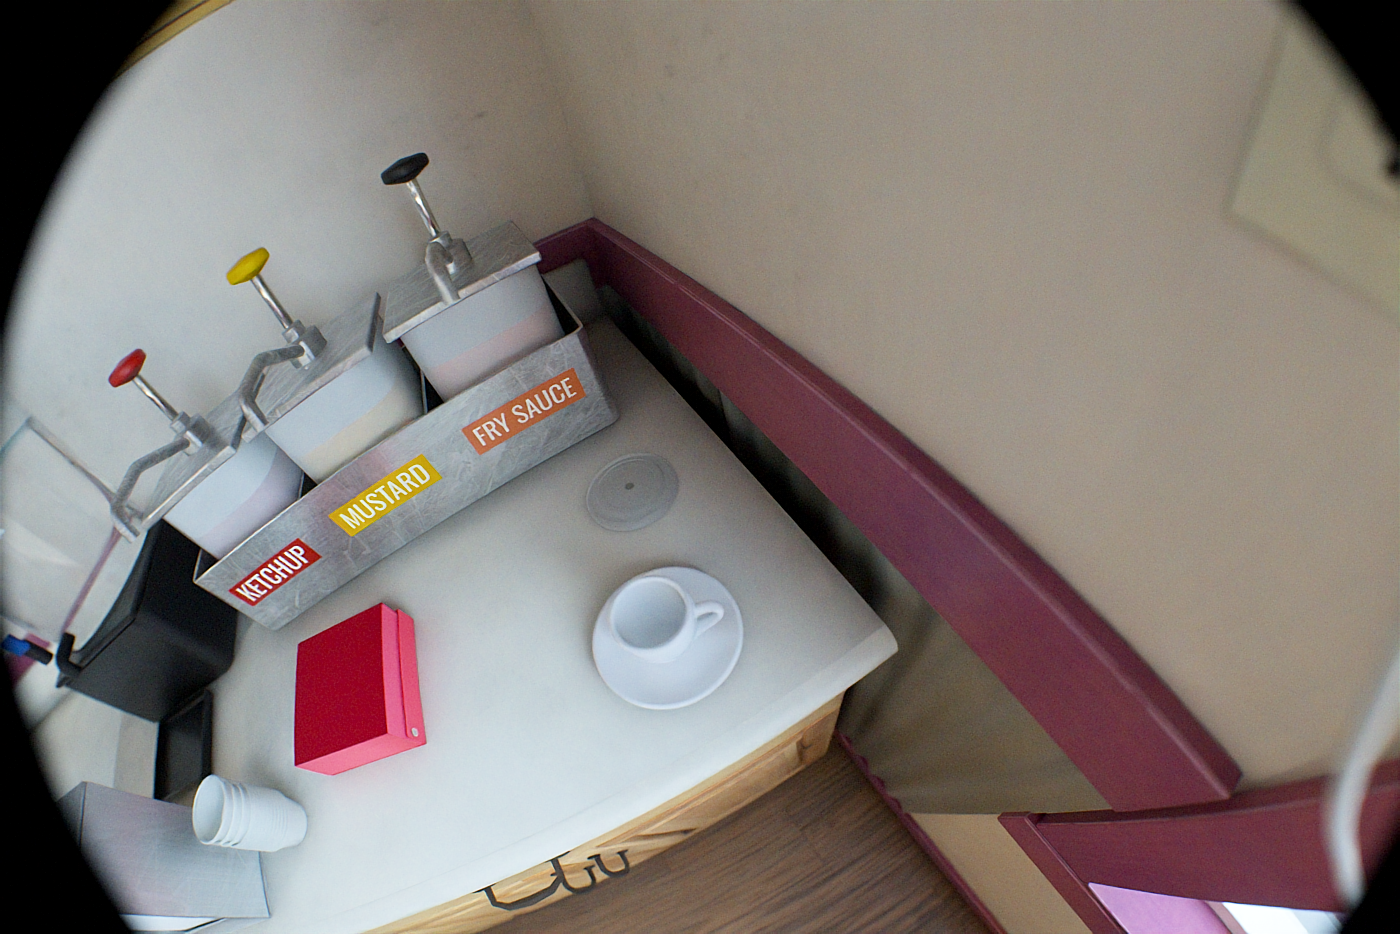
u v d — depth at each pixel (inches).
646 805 11.99
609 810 11.72
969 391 8.45
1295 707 3.98
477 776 12.44
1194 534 5.18
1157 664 6.65
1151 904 9.28
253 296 15.83
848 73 6.17
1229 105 2.31
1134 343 4.93
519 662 14.83
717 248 14.23
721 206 12.49
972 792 18.56
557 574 16.82
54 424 10.49
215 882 7.54
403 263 20.04
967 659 13.52
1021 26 3.54
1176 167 3.20
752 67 7.81
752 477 18.30
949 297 7.61
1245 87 2.07
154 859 6.01
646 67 10.88
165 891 5.68
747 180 10.67
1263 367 3.40
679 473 18.92
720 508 17.63
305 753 11.14
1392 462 2.25
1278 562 3.95
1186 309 4.02
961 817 22.23
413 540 18.84
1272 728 4.42
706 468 18.89
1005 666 10.52
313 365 13.65
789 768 31.16
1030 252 5.67
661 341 24.85
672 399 21.69
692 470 18.92
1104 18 2.74
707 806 24.25
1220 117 2.46
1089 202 4.42
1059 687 8.77
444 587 17.08
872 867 34.87
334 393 16.84
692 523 17.40
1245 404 3.80
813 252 10.28
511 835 11.24
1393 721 2.44
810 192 9.06
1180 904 8.87
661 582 13.57
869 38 5.35
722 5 7.07
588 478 19.47
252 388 9.55
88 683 9.81
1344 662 3.16
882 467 11.48
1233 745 5.24
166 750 12.47
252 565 14.15
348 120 13.80
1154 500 5.68
